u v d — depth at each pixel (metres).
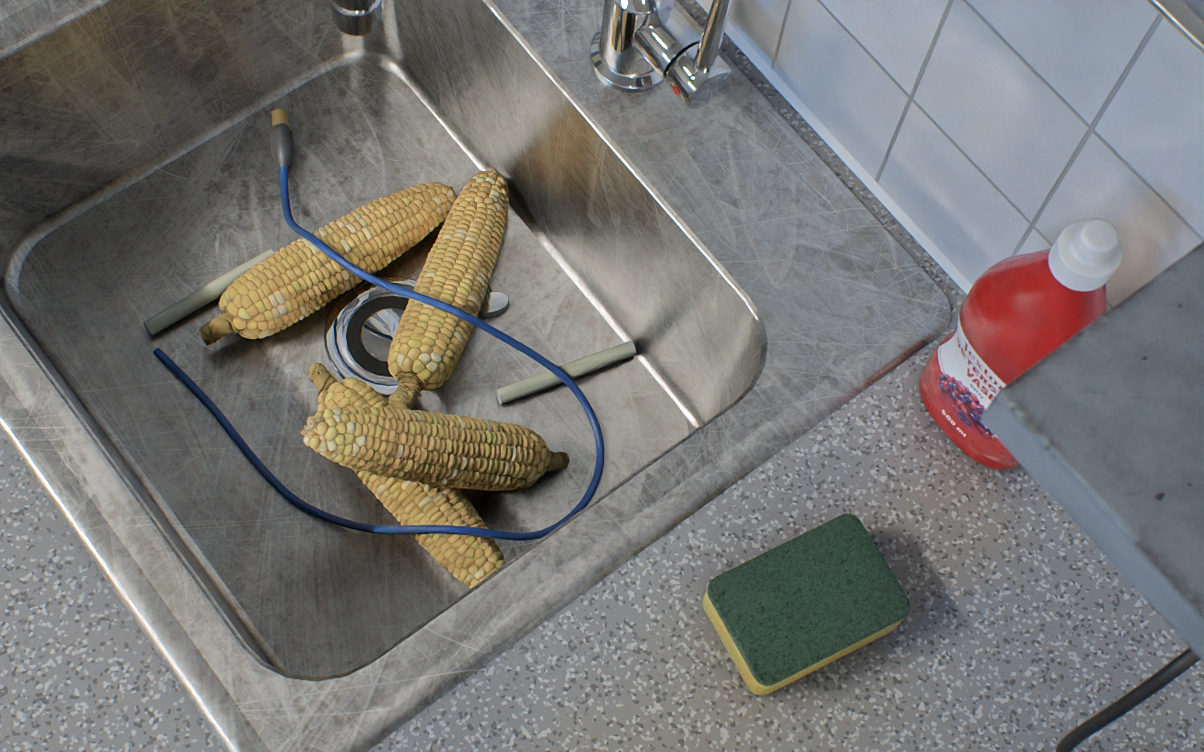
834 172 1.093
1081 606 0.994
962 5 0.908
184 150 1.266
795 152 1.092
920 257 1.073
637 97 1.103
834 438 1.025
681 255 1.093
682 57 1.039
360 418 1.064
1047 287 0.863
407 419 1.088
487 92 1.202
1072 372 0.584
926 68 0.968
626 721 0.955
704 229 1.070
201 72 1.220
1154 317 0.593
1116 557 0.579
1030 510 1.014
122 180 1.251
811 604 0.952
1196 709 0.975
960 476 1.020
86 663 0.952
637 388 1.215
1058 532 1.010
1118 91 0.845
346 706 0.947
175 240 1.239
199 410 1.192
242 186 1.258
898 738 0.960
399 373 1.170
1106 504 0.567
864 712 0.964
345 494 1.174
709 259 1.065
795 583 0.956
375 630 1.140
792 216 1.077
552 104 1.127
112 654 0.954
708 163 1.088
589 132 1.105
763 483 1.012
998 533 1.008
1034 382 0.582
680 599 0.982
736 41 1.124
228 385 1.200
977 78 0.934
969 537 1.006
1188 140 0.824
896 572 0.995
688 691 0.963
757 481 1.012
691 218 1.072
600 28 1.114
